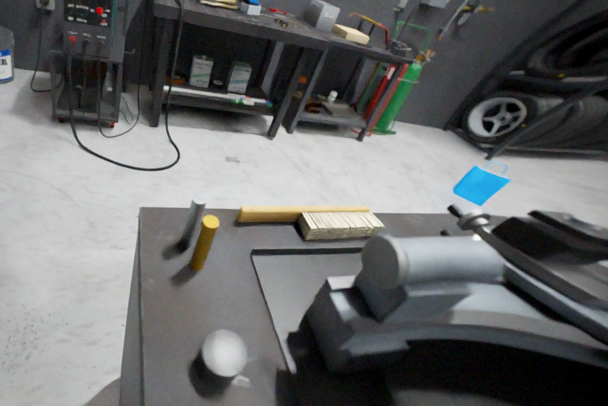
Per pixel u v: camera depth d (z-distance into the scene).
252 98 2.703
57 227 1.496
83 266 1.369
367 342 0.405
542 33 3.488
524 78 3.473
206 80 2.694
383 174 2.713
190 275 0.522
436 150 3.497
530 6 3.332
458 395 0.473
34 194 1.621
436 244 0.361
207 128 2.621
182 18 1.844
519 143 3.717
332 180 2.433
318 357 0.454
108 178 1.854
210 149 2.372
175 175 2.023
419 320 0.408
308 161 2.580
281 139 2.780
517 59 3.708
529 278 0.507
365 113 3.443
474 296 0.484
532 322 0.465
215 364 0.381
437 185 2.804
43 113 2.226
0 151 1.810
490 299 0.489
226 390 0.395
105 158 1.966
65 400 0.987
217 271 0.541
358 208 0.721
